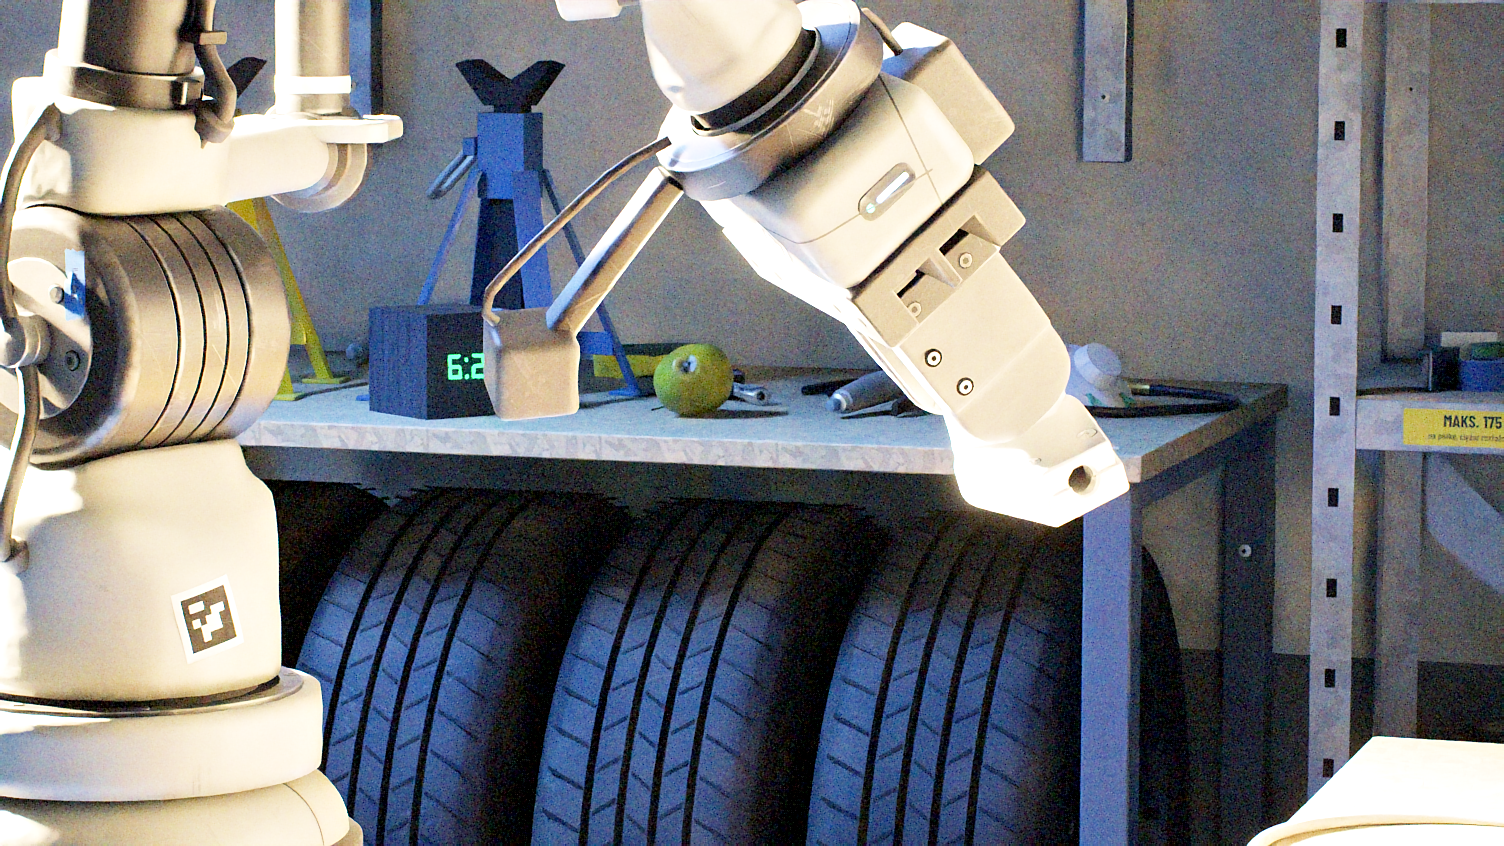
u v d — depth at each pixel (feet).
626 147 13.729
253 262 4.261
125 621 4.144
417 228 13.972
